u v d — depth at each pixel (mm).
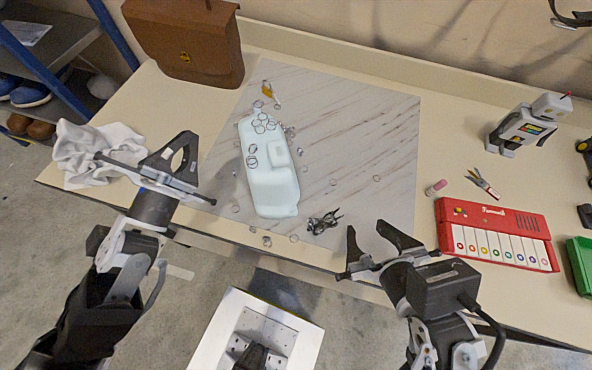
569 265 527
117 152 516
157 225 322
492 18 591
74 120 1046
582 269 489
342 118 676
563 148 686
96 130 565
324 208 545
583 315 481
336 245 508
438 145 659
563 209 592
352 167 602
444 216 521
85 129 524
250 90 702
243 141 437
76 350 266
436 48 686
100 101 1105
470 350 240
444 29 640
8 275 1190
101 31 907
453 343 248
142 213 312
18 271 1201
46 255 1244
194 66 635
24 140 1414
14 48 664
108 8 874
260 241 505
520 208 585
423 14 624
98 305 275
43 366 265
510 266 506
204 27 535
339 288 1053
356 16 671
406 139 657
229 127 633
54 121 1037
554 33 583
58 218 1335
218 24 531
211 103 673
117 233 300
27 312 1126
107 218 1354
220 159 586
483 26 610
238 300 793
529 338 764
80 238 1294
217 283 1239
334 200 556
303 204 546
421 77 734
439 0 590
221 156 590
